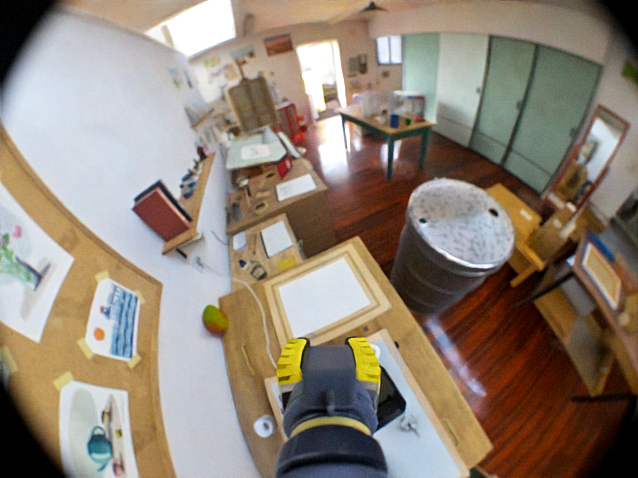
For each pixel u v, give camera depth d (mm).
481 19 1027
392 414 235
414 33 2179
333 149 3264
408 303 1269
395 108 1948
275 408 376
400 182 2345
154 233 499
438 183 991
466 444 244
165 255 525
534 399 544
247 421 398
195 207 634
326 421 53
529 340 857
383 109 2254
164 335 368
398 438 281
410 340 518
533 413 475
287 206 1231
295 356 124
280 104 2994
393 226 1897
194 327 517
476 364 922
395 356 433
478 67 1650
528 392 606
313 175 1398
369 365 109
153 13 462
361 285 668
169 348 360
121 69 316
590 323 504
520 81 1222
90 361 121
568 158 1103
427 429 279
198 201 659
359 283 675
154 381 240
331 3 1600
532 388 609
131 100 419
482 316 1134
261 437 361
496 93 1674
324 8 1790
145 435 127
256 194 1376
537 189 1749
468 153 2644
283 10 1580
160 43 602
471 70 1788
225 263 1019
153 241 482
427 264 829
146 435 128
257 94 2122
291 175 1458
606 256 411
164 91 718
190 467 149
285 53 2929
